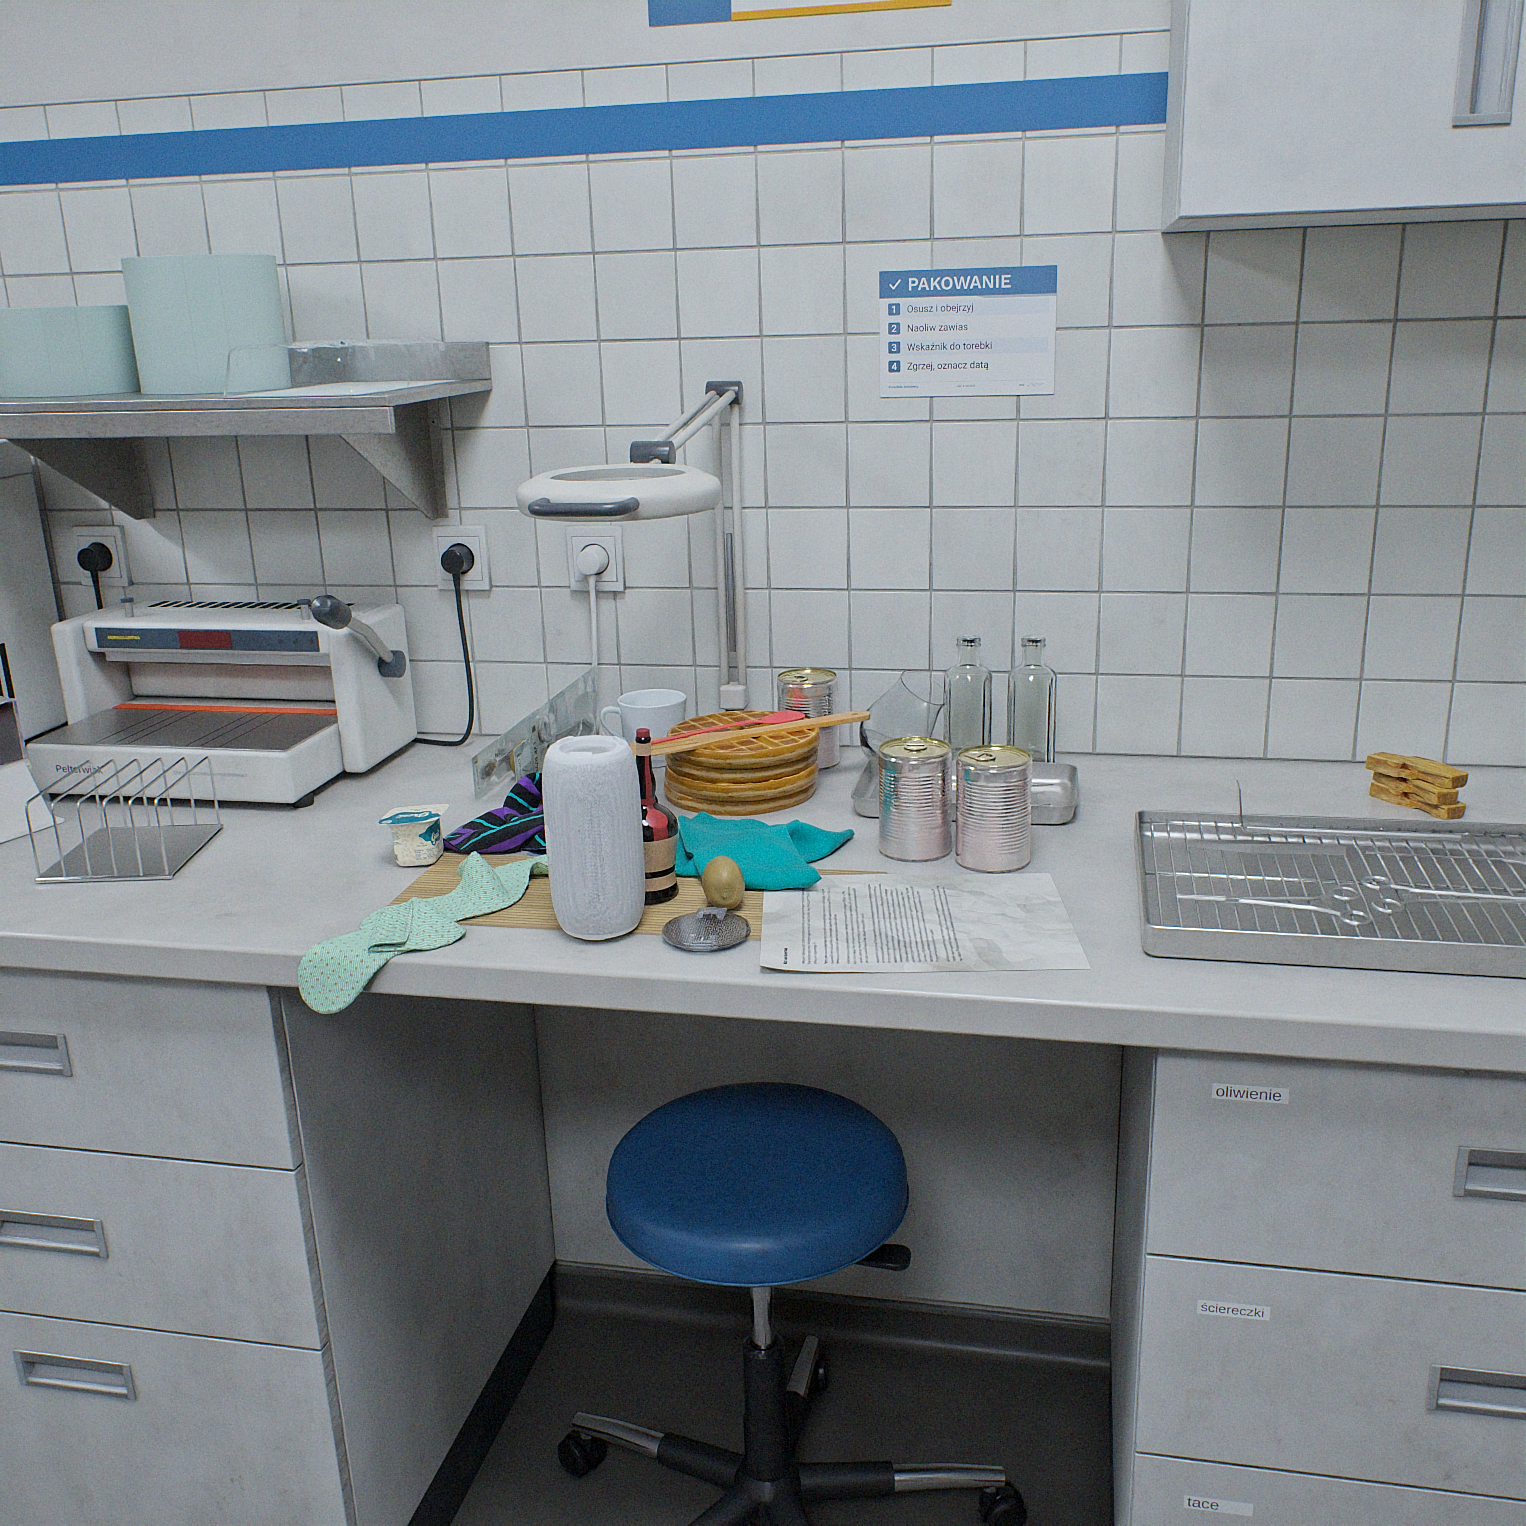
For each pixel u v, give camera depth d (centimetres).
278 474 190.7
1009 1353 208.8
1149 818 151.2
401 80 172.3
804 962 126.1
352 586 193.5
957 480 173.3
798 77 163.4
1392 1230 121.4
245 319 167.9
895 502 175.5
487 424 182.9
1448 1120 117.5
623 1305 220.6
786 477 177.3
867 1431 196.2
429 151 174.0
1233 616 171.5
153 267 163.8
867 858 149.2
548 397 180.3
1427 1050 113.0
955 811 157.8
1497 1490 126.8
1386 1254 122.2
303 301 182.9
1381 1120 118.7
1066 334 165.9
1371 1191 120.7
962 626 178.4
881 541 177.3
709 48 165.1
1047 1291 201.9
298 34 173.9
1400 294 157.8
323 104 175.0
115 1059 143.4
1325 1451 129.1
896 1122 198.7
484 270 177.1
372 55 172.9
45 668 198.2
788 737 165.2
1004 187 162.5
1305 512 166.4
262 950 132.5
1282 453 165.0
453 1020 178.7
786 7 162.1
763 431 176.3
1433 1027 112.4
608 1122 208.2
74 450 182.1
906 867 146.5
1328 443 163.7
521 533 186.3
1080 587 174.1
